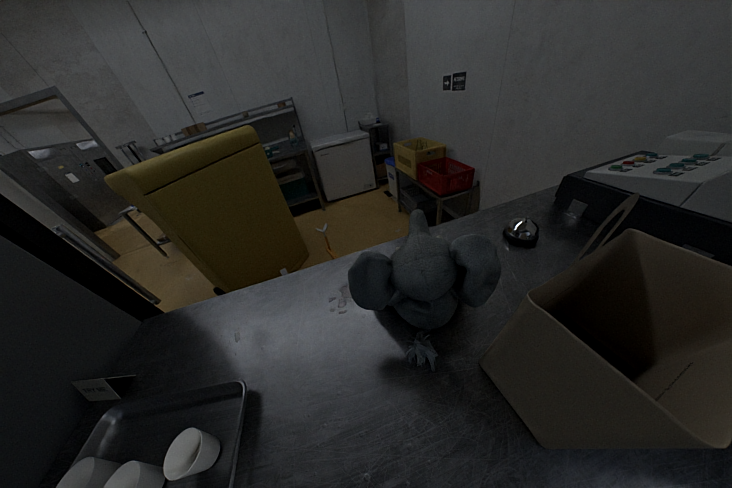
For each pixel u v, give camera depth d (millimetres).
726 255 274
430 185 1567
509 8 829
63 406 298
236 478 225
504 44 919
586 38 631
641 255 197
